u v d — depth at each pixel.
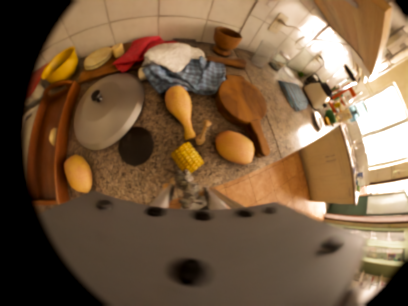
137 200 0.159
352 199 0.882
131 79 0.200
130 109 0.186
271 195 1.309
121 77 0.183
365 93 0.864
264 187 1.302
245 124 0.311
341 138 1.061
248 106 0.305
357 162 1.139
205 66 0.326
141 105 0.211
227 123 0.307
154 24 0.219
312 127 0.536
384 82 0.532
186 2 0.188
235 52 0.458
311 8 0.226
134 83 0.203
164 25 0.244
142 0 0.110
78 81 0.108
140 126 0.207
